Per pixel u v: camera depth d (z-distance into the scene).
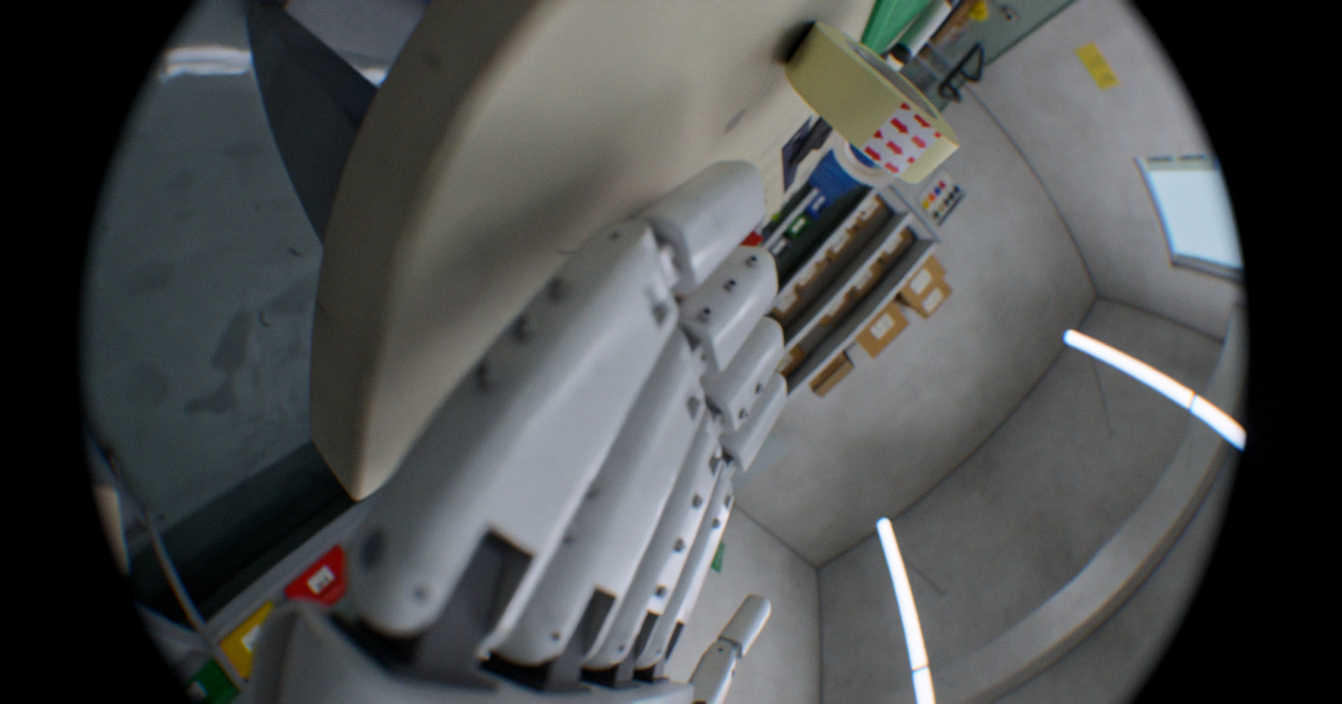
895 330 2.301
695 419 0.061
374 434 0.055
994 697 0.763
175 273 0.210
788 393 2.632
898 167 0.074
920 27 0.145
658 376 0.055
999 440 2.402
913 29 0.148
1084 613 0.538
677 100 0.061
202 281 0.294
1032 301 2.117
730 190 0.057
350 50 0.246
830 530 3.281
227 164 0.237
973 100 1.792
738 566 2.786
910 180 0.079
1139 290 1.071
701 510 0.068
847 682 1.880
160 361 0.213
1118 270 1.283
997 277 2.198
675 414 0.053
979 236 2.166
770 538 3.402
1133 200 0.753
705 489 0.069
